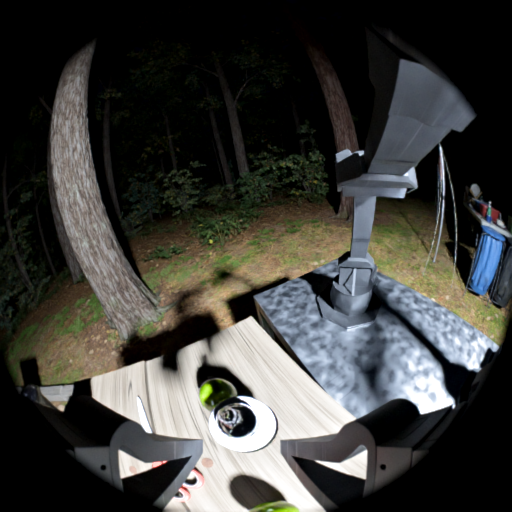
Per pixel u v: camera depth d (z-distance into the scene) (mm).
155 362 265
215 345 300
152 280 2423
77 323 1443
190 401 187
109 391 176
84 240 978
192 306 1677
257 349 276
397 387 167
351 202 3173
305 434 117
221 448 112
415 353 207
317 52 1434
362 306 373
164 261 3107
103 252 1139
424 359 178
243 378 224
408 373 178
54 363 702
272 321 466
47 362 649
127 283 1341
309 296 528
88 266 1044
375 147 71
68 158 659
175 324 1444
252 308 1498
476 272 458
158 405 174
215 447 113
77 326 1395
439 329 209
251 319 353
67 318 1640
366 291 364
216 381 176
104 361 968
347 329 364
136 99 5670
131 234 6443
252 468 80
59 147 534
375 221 2924
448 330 184
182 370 248
